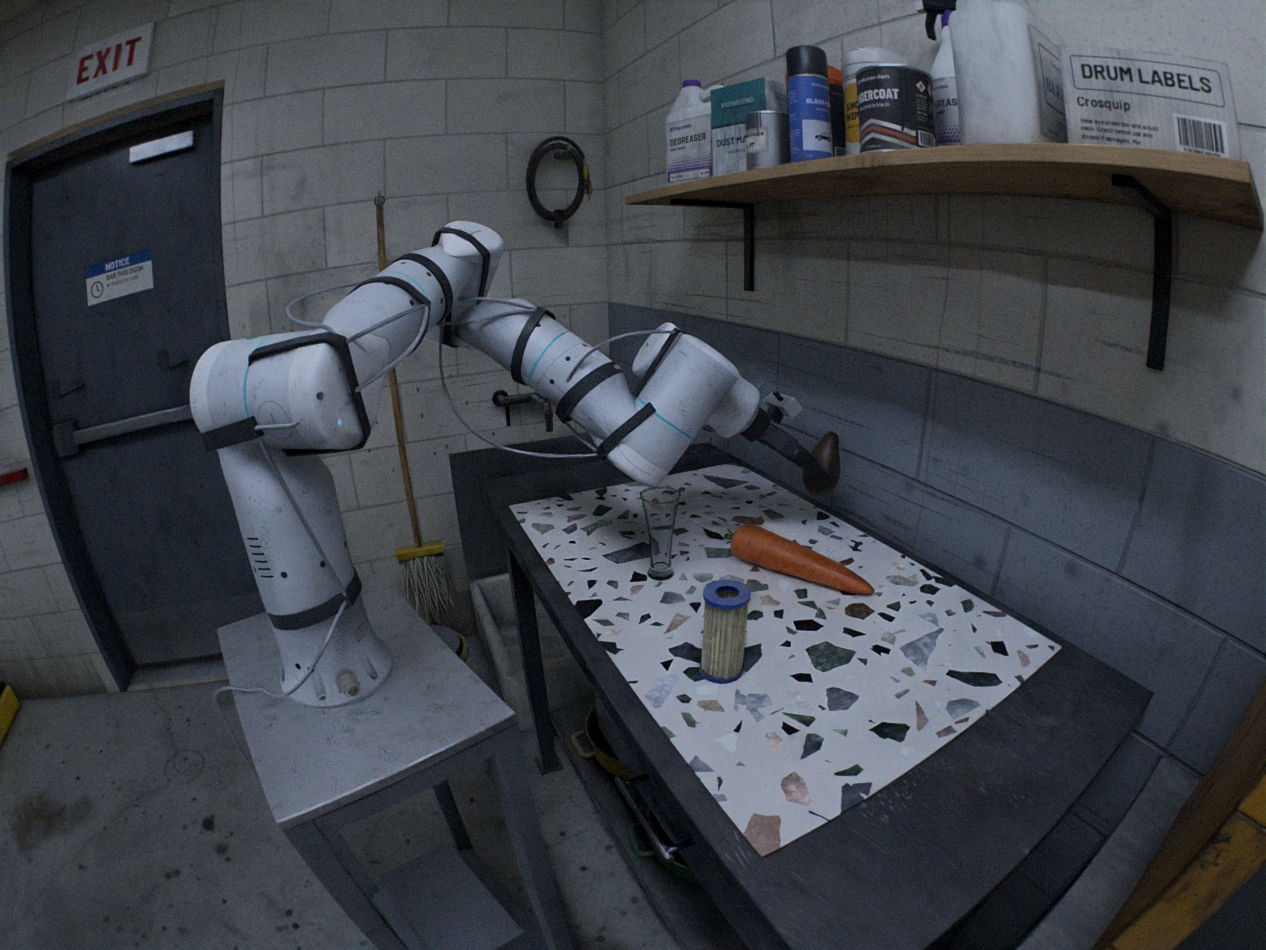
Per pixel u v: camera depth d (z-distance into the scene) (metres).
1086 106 0.358
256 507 0.514
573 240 1.903
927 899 0.349
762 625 0.765
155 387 1.539
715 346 1.451
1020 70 0.417
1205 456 0.446
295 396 0.464
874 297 0.944
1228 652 0.406
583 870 1.215
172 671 1.758
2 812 0.768
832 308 1.048
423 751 0.542
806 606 0.801
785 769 0.522
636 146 1.625
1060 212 0.578
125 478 1.556
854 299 0.990
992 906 0.746
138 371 1.491
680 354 0.790
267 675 0.630
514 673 1.625
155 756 1.328
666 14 1.305
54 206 1.124
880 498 1.017
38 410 1.263
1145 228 0.466
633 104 1.587
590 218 1.902
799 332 1.150
